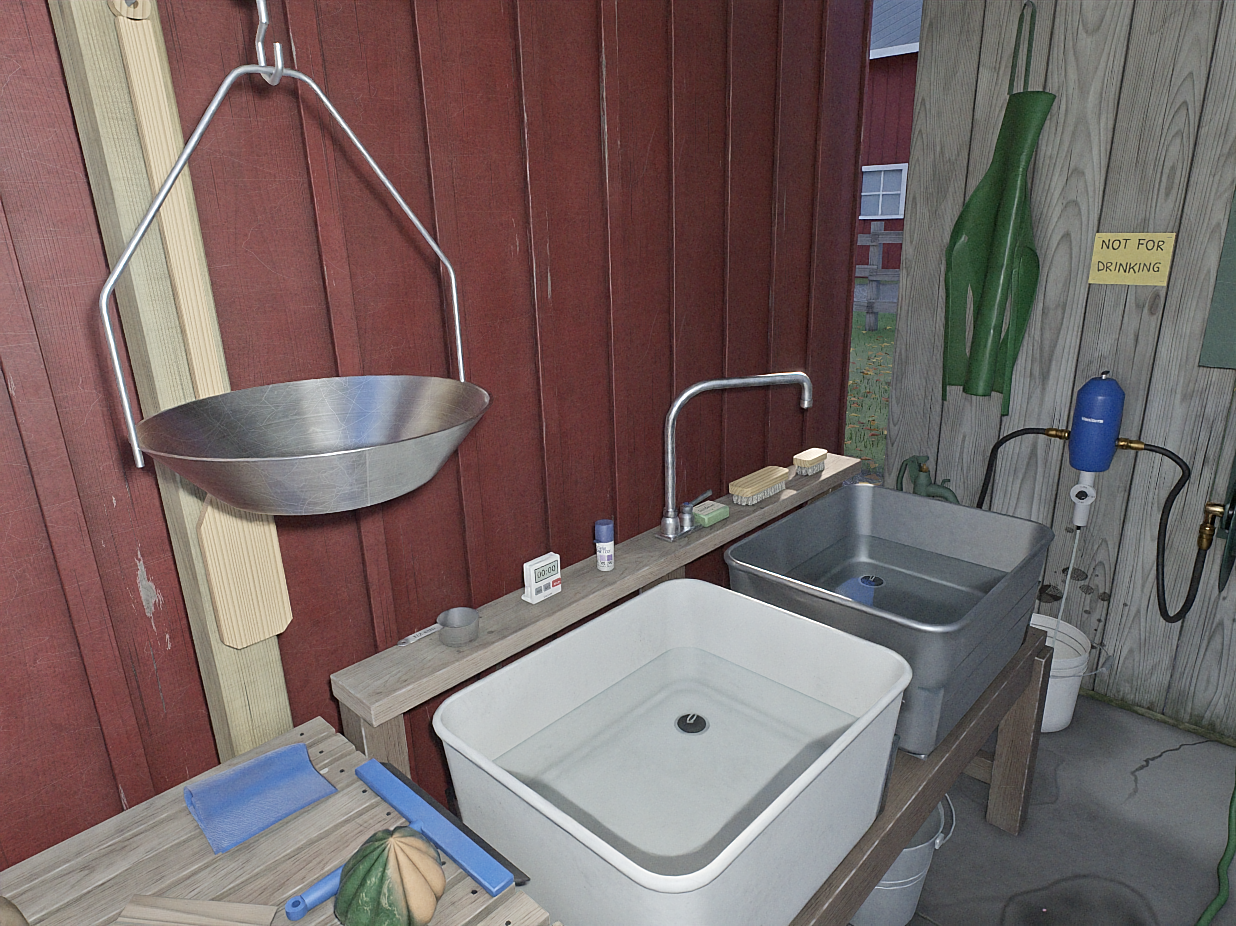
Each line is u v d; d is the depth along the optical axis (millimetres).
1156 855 1968
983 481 2651
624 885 926
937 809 1789
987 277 2345
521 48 1637
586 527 2098
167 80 933
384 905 805
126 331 1017
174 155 908
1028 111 2197
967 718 1613
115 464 1257
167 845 976
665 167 2049
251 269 1349
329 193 1404
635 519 2242
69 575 1225
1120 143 2166
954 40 2385
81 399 1206
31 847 1278
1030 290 2397
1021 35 2218
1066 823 2074
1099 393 2234
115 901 898
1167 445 2263
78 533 1223
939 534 1978
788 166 2453
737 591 1685
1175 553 2316
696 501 1727
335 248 1431
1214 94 2009
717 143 2183
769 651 1484
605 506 2137
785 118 2362
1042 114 2179
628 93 1904
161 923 837
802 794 1046
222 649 1114
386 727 1225
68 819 1310
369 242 1495
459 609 1334
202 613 1098
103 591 1265
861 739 1166
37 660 1232
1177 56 2040
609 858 916
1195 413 2199
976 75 2368
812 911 1184
